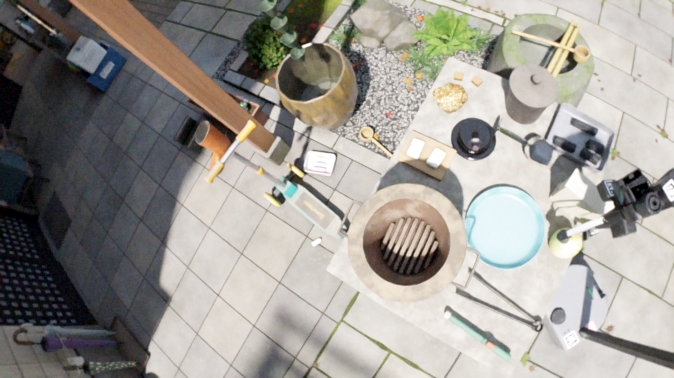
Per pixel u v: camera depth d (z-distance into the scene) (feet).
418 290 2.279
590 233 2.446
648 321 3.886
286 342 5.342
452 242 2.312
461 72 3.486
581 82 3.496
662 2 5.127
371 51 6.530
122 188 7.336
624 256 4.313
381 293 2.337
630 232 1.782
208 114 7.018
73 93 9.511
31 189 8.881
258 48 6.268
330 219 5.535
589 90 5.173
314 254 5.657
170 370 5.706
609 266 4.354
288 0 7.403
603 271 4.361
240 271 5.909
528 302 2.705
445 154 3.186
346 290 5.354
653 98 4.764
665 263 4.037
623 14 5.337
